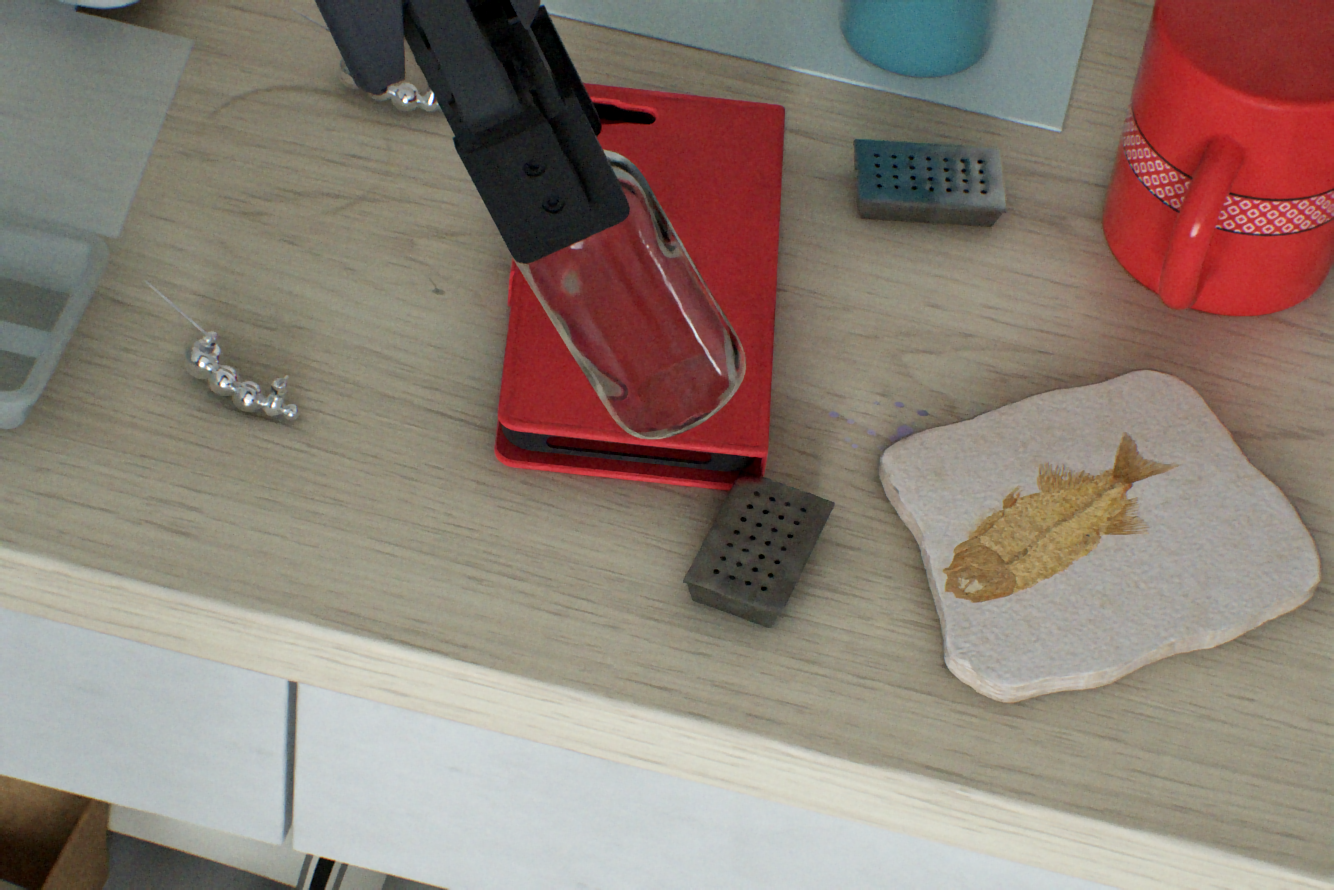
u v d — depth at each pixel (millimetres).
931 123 1231
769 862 1093
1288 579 1087
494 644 1050
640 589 1070
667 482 1099
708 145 1183
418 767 1101
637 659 1051
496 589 1065
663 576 1075
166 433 1095
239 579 1057
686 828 1091
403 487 1089
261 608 1050
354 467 1093
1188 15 1136
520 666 1045
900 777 1032
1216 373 1159
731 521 1077
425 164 1191
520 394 1095
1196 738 1052
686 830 1092
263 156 1186
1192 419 1131
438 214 1175
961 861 1071
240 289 1141
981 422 1121
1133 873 1037
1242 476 1115
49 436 1089
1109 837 1028
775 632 1064
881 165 1196
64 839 1691
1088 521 1095
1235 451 1123
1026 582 1075
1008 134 1231
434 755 1095
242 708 1101
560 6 1252
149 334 1123
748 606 1058
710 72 1238
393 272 1154
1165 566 1086
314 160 1187
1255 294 1171
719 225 1156
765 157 1182
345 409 1109
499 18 834
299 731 1103
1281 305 1179
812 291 1167
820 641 1063
